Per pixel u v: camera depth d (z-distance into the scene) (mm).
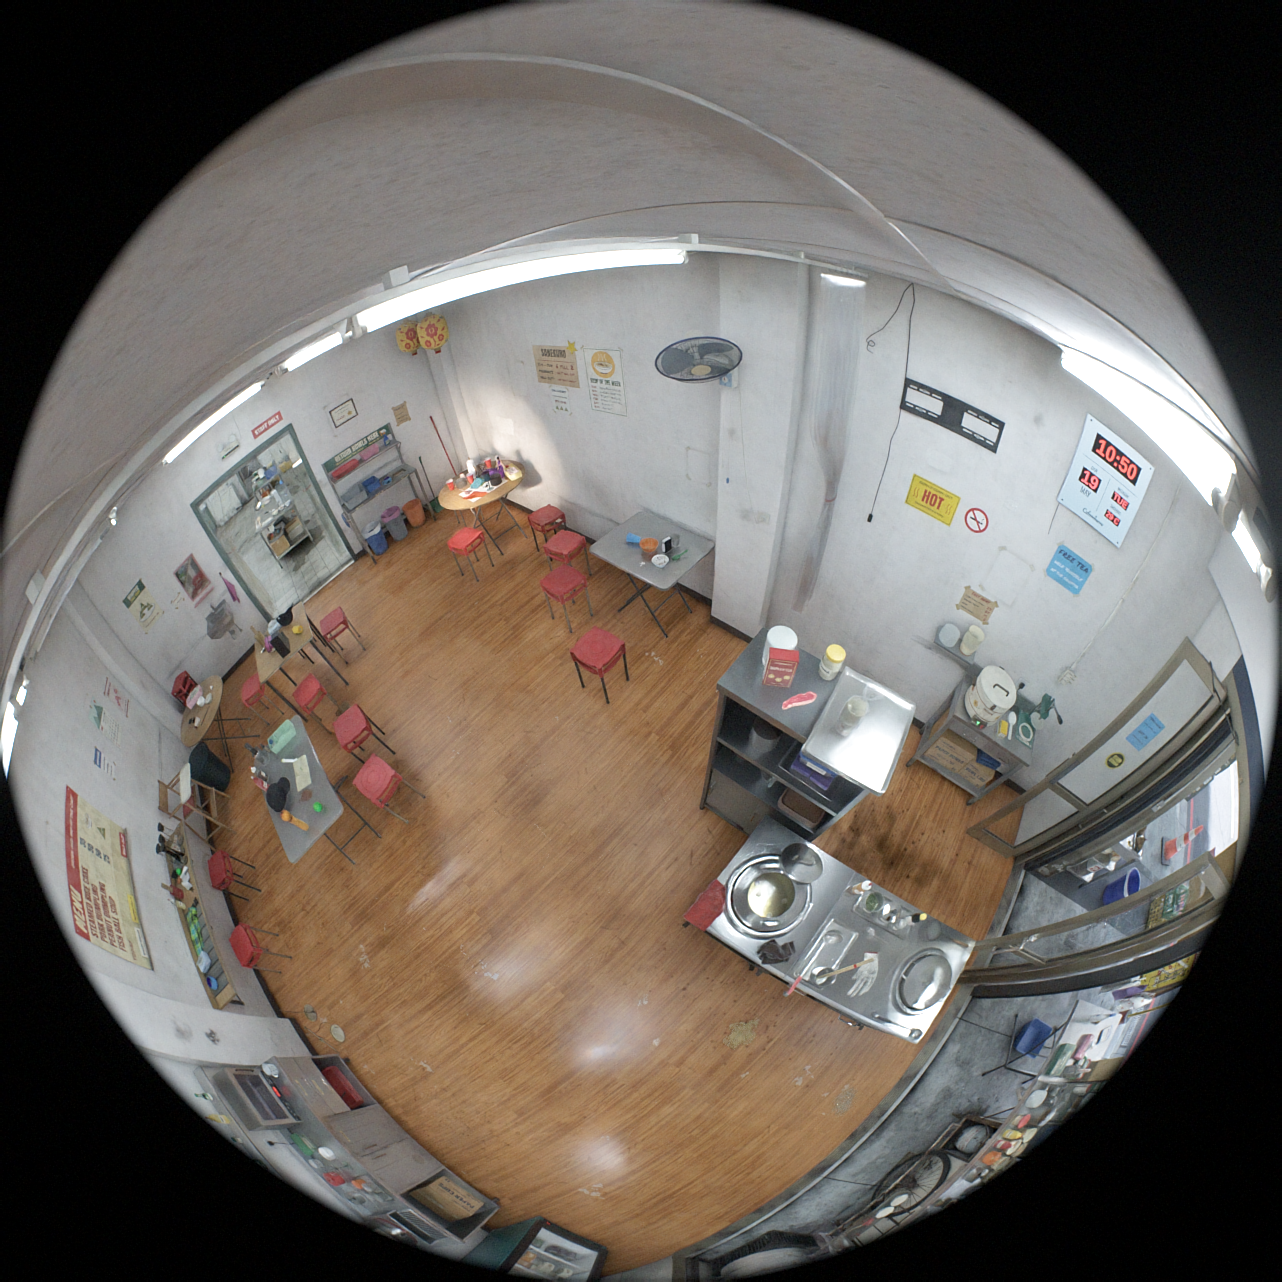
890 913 1410
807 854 1715
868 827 2459
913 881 2137
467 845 2613
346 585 4605
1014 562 1628
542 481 4394
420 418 4657
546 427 3723
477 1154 964
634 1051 1666
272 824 2603
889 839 2372
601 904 2339
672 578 3035
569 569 3605
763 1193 664
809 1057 1482
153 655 2617
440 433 5023
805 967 1393
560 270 864
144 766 1800
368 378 3759
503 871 2494
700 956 2071
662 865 2485
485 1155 970
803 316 1601
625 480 3520
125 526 1796
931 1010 1062
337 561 4998
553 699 3354
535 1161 991
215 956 1123
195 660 3250
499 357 3418
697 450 2800
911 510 1978
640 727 3146
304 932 2012
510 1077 1503
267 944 1843
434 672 3610
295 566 5139
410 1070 1416
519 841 2633
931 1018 1030
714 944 2113
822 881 1653
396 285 310
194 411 203
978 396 1284
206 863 2024
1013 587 1706
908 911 1451
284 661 2860
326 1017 1553
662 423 2833
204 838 2246
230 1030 714
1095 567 1195
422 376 4319
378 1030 1596
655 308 2156
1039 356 888
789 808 1859
